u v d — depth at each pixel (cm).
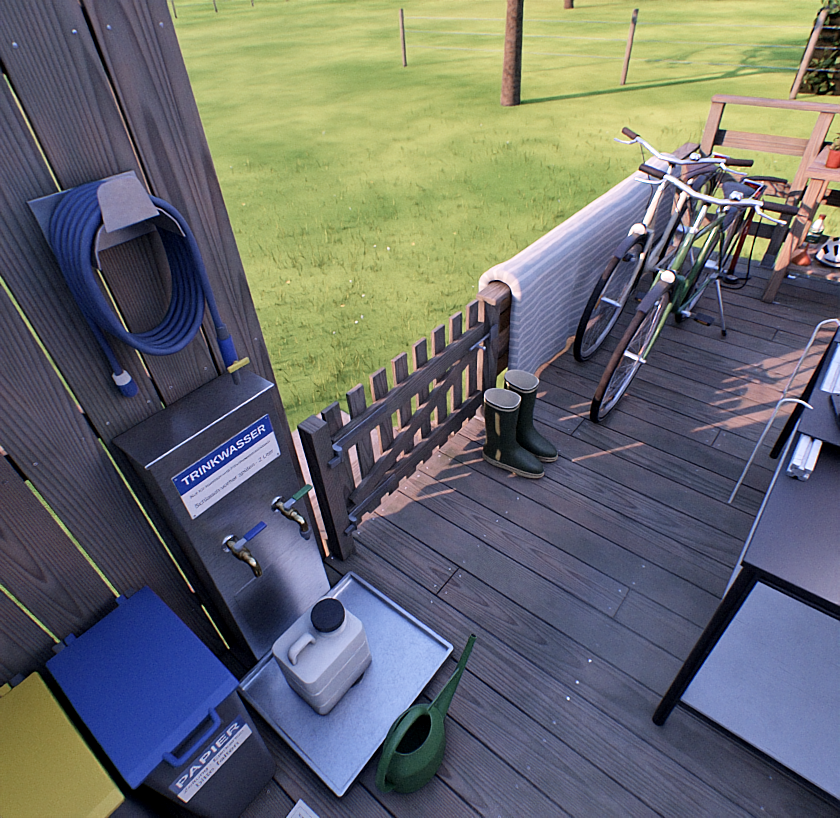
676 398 277.1
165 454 119.2
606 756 158.6
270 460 147.2
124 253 110.8
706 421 263.3
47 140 93.6
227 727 126.1
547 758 158.9
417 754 144.9
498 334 242.3
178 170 112.8
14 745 110.7
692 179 299.7
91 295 95.8
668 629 186.4
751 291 353.1
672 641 183.2
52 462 115.7
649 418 266.9
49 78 90.5
